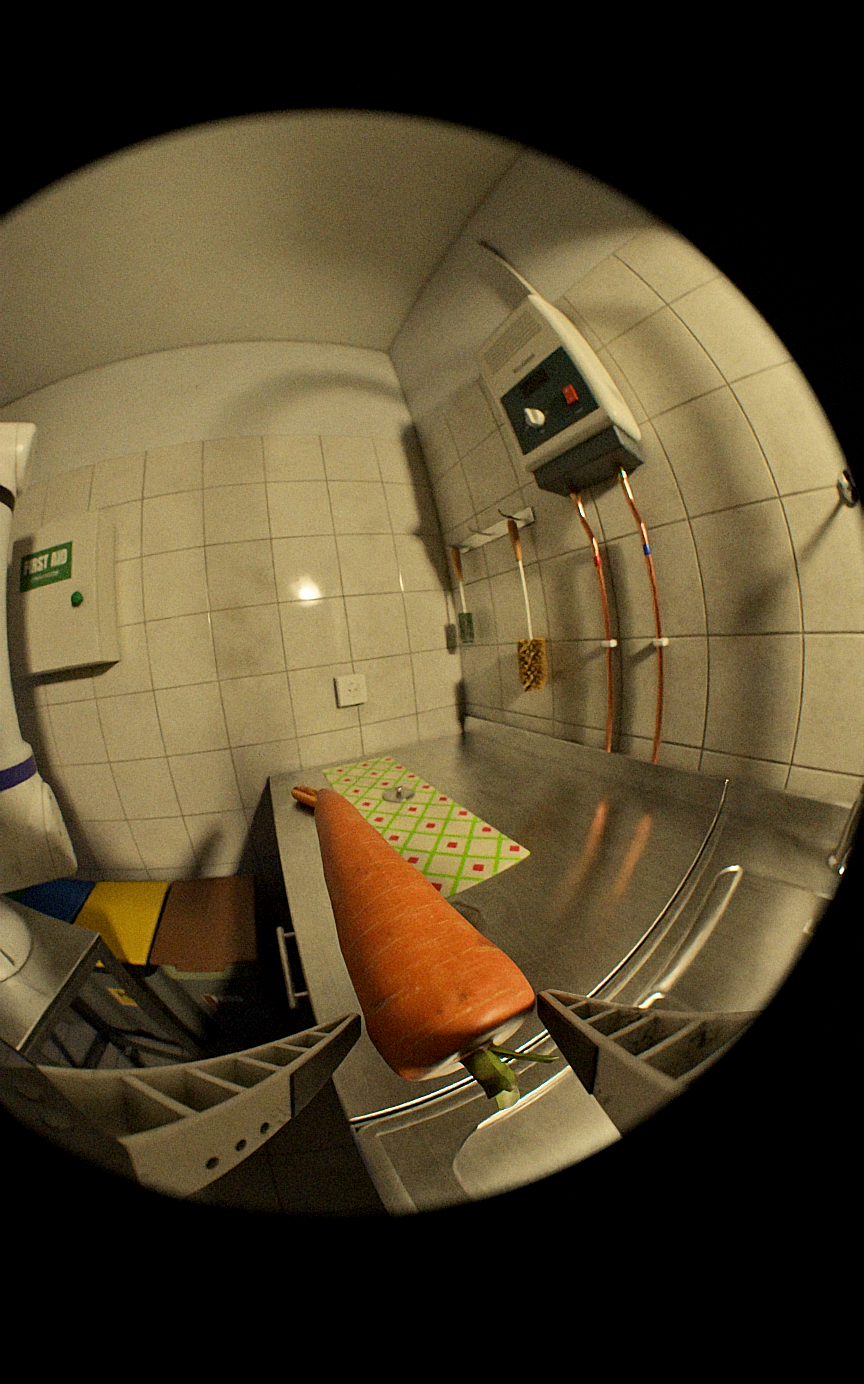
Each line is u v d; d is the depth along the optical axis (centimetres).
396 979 6.8
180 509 82.2
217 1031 53.8
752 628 17.0
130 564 79.3
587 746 54.5
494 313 42.2
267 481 88.1
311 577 92.0
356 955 8.8
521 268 24.3
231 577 86.6
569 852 33.2
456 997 5.2
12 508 28.3
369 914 10.3
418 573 100.1
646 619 39.0
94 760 77.3
